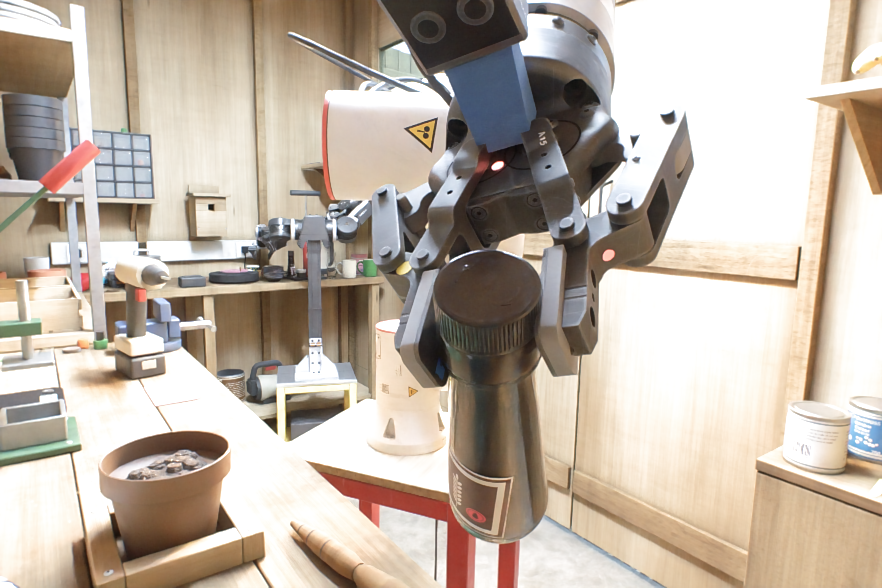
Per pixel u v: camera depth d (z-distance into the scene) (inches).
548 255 6.94
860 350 54.05
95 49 102.67
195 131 114.44
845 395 55.34
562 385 85.62
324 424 42.65
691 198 66.84
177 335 56.05
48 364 31.99
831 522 43.16
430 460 36.78
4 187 53.60
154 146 110.39
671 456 71.46
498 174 8.74
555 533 87.49
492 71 8.25
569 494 86.07
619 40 73.23
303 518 25.70
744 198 61.90
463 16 7.46
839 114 53.20
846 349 54.99
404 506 33.99
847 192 53.98
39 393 40.04
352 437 40.29
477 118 8.71
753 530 48.04
